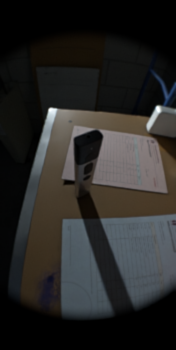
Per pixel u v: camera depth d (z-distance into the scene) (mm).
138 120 340
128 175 254
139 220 213
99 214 215
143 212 220
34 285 160
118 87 1015
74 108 1064
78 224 204
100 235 199
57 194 227
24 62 843
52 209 214
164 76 865
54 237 194
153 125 293
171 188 246
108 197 230
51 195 226
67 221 204
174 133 302
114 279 169
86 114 338
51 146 279
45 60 803
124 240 196
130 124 329
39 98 1021
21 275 164
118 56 805
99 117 335
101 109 1213
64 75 866
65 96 987
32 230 196
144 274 173
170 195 238
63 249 185
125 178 250
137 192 238
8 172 1241
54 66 833
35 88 957
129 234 201
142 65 842
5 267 856
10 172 1243
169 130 297
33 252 181
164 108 267
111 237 198
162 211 222
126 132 313
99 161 266
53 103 1032
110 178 248
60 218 208
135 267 178
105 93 1068
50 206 217
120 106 1171
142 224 210
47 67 822
